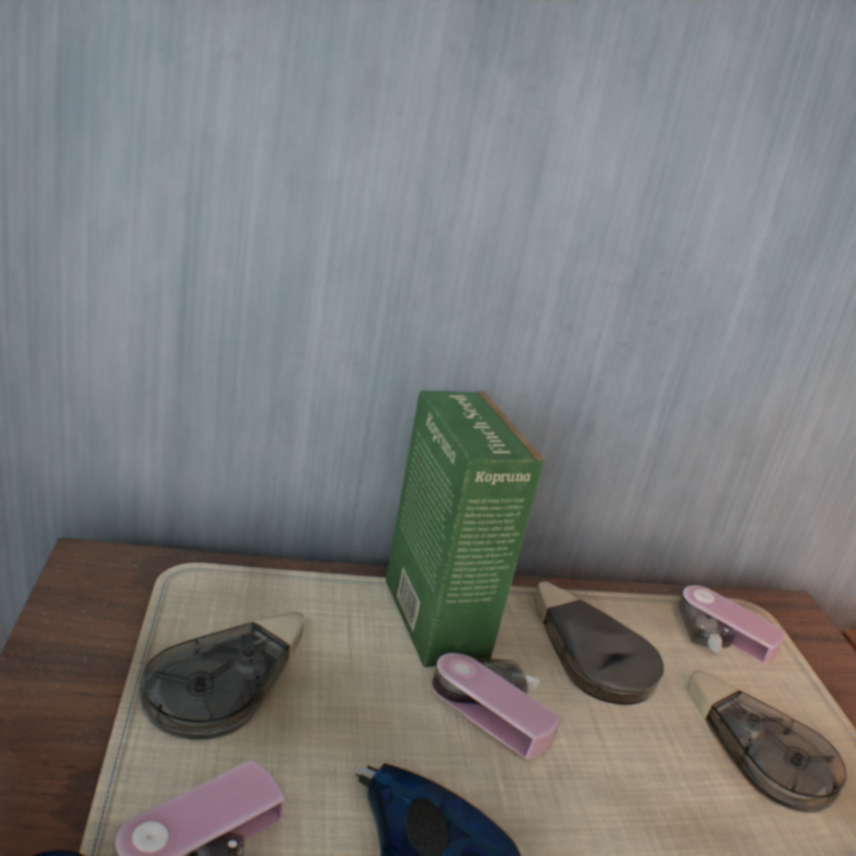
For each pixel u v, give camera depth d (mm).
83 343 463
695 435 548
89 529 520
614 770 396
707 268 493
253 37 401
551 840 351
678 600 548
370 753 380
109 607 441
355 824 341
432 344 493
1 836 300
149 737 361
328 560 555
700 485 568
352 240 457
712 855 355
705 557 599
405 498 474
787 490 581
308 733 384
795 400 546
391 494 537
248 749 367
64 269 442
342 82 418
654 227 477
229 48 402
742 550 601
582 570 589
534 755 390
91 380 474
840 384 546
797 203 481
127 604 447
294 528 540
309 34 404
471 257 471
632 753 409
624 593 545
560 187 459
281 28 401
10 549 519
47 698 372
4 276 438
